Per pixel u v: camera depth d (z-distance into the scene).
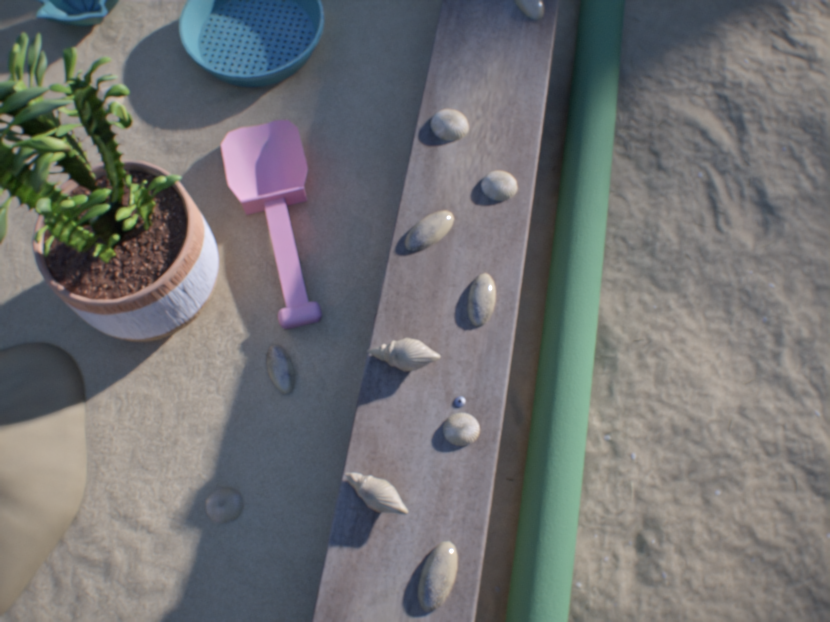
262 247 0.775
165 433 0.702
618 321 0.931
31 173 0.509
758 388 0.901
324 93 0.849
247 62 0.858
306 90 0.849
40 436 0.673
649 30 1.103
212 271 0.699
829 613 0.804
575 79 1.006
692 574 0.818
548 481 0.791
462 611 0.580
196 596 0.649
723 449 0.872
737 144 1.031
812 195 1.003
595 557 0.825
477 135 0.742
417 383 0.648
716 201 0.996
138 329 0.665
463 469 0.621
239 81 0.829
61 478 0.670
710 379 0.904
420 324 0.668
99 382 0.720
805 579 0.817
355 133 0.826
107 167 0.578
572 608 0.805
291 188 0.787
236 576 0.656
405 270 0.687
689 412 0.888
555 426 0.813
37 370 0.702
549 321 0.873
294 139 0.794
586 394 0.835
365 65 0.863
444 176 0.724
